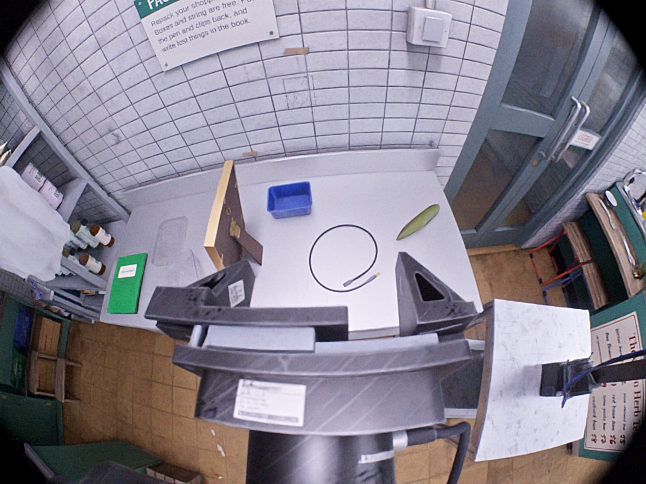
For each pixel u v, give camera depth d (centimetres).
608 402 42.5
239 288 11.8
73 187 57.5
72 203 54.6
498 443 34.0
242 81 47.2
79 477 32.8
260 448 5.6
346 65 45.3
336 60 44.1
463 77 44.6
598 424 42.5
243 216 69.9
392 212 65.6
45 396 88.7
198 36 34.5
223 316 7.9
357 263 59.0
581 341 40.3
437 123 59.0
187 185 73.3
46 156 47.6
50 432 69.9
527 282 129.3
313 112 57.1
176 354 6.9
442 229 61.4
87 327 140.8
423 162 69.4
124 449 83.5
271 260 61.7
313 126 61.1
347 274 57.8
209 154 66.5
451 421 96.8
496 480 68.1
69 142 47.6
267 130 61.3
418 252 58.8
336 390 6.2
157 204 78.0
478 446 35.3
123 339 135.6
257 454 5.5
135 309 55.9
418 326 9.6
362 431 5.2
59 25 15.6
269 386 6.4
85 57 27.7
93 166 60.0
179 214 73.7
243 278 12.5
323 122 60.1
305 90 51.1
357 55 42.9
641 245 48.3
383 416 5.4
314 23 35.9
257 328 7.7
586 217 96.2
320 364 6.5
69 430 88.5
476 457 33.6
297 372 6.3
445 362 5.9
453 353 6.1
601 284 77.4
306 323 7.5
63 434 84.2
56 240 45.1
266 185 75.3
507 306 51.5
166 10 26.7
